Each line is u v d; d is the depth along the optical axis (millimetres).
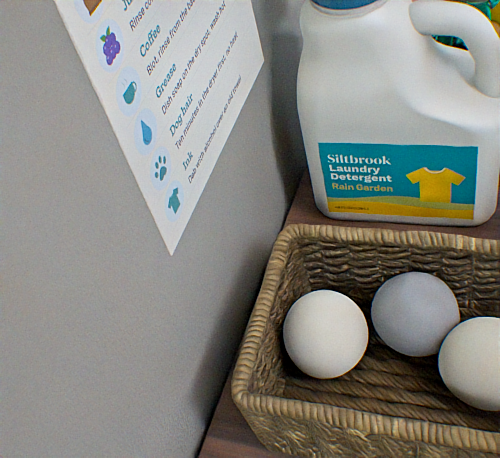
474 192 617
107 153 406
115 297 433
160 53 446
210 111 526
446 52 601
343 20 534
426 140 584
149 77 437
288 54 678
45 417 380
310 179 739
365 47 544
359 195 656
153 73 441
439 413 545
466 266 562
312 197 722
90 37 374
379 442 488
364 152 612
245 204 620
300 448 531
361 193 653
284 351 593
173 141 476
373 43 540
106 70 392
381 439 483
